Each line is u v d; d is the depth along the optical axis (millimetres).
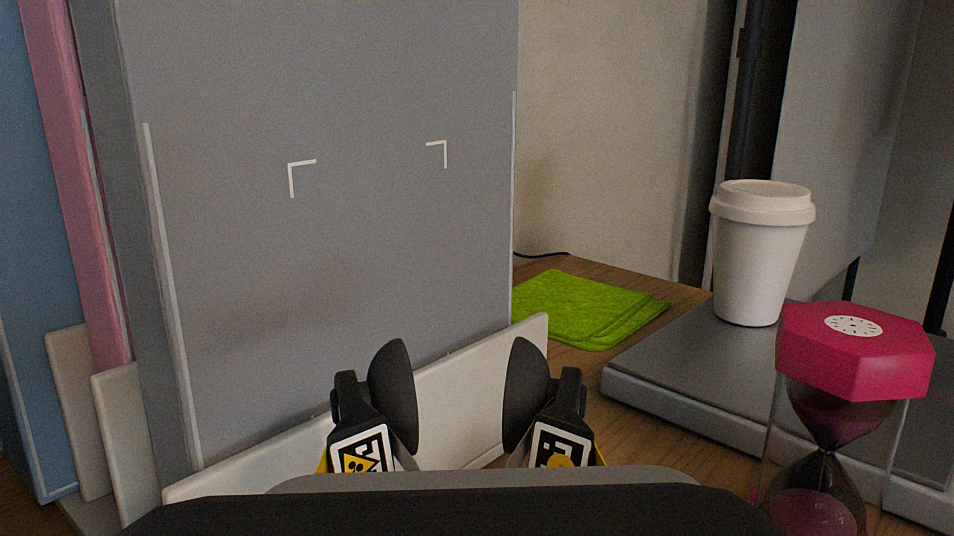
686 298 782
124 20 253
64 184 347
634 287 815
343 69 329
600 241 1066
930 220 1879
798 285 1405
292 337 344
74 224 352
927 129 1832
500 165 435
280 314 335
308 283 344
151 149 270
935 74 1790
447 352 439
